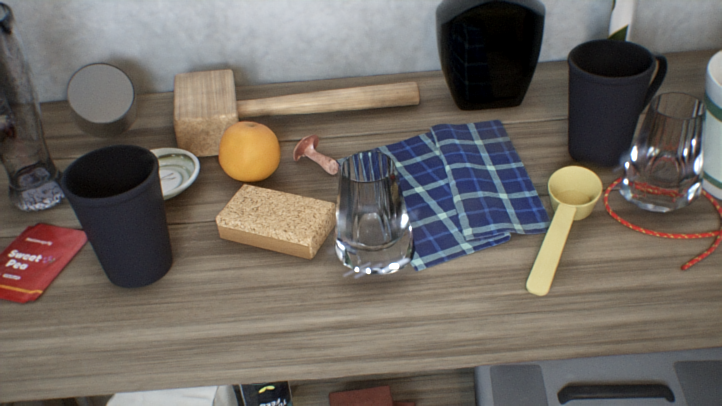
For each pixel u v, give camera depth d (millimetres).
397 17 1043
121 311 758
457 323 775
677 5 1050
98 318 753
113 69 972
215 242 828
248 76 1088
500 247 794
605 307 770
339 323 760
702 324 791
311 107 980
